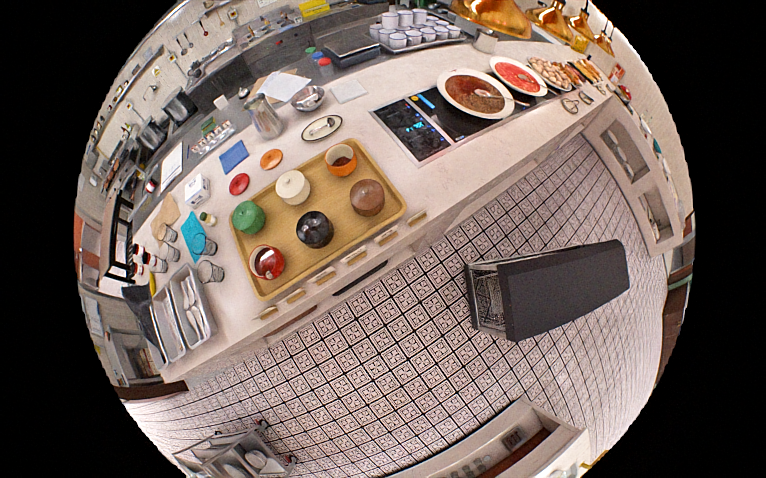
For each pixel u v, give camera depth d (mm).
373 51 980
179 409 1124
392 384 1352
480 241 1640
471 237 1650
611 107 1309
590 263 956
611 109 1326
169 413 1058
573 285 927
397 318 1492
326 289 718
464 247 1629
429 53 1060
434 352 1414
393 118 882
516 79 924
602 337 1318
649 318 1240
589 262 958
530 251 1605
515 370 1334
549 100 961
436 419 1253
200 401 1215
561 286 931
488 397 1284
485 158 817
